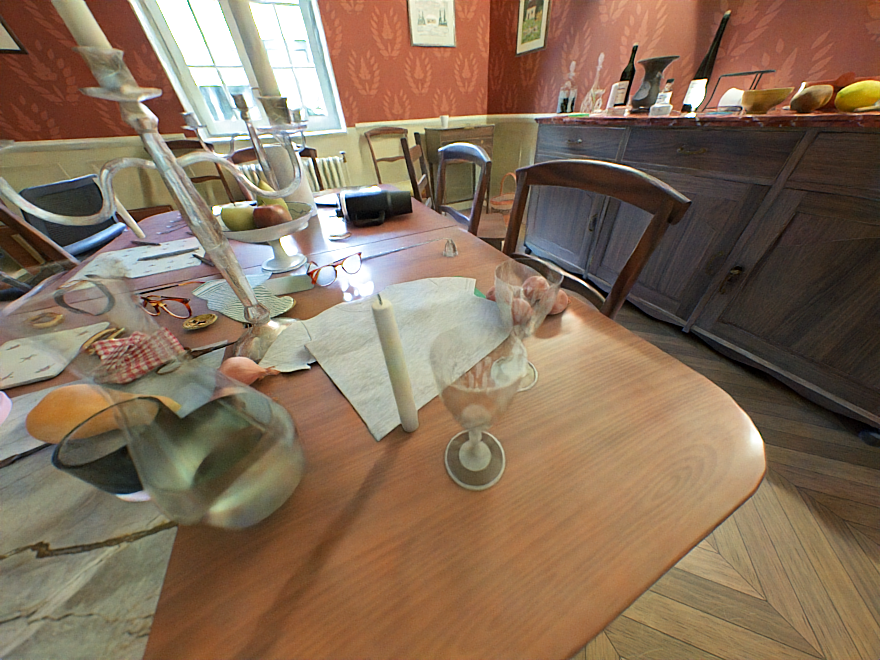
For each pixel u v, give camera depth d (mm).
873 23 1062
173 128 2221
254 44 293
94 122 2047
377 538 248
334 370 406
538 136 1928
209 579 231
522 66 2537
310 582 227
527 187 798
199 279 673
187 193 326
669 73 1625
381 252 757
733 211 1151
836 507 883
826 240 967
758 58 1322
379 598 217
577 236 1889
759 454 291
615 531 244
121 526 265
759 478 274
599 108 2036
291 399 374
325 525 257
